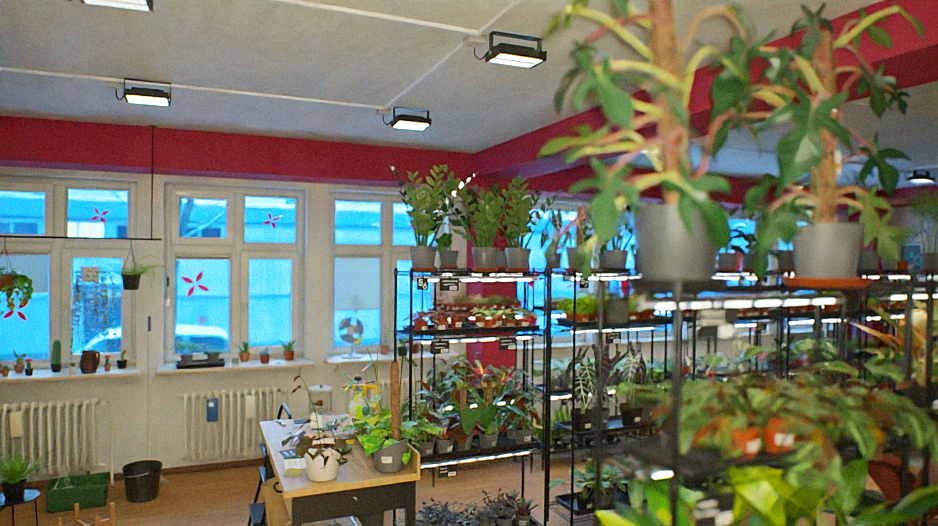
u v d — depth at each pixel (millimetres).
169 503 4542
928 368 1959
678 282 1508
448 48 2947
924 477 1962
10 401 4685
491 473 5312
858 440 1687
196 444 5239
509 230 3904
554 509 4541
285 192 5664
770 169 6612
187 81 3508
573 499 4062
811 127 1612
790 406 1652
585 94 1392
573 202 6775
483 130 4812
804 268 1851
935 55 2250
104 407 4952
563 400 5472
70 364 4720
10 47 2909
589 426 4148
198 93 3766
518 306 5358
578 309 4139
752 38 2751
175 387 5170
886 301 5533
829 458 1570
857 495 1898
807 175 7017
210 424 5284
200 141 4872
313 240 5634
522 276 3910
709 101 3128
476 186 3715
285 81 3510
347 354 5708
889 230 1954
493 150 5446
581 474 4389
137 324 5050
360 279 5975
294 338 5687
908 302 1806
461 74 3361
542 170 5353
